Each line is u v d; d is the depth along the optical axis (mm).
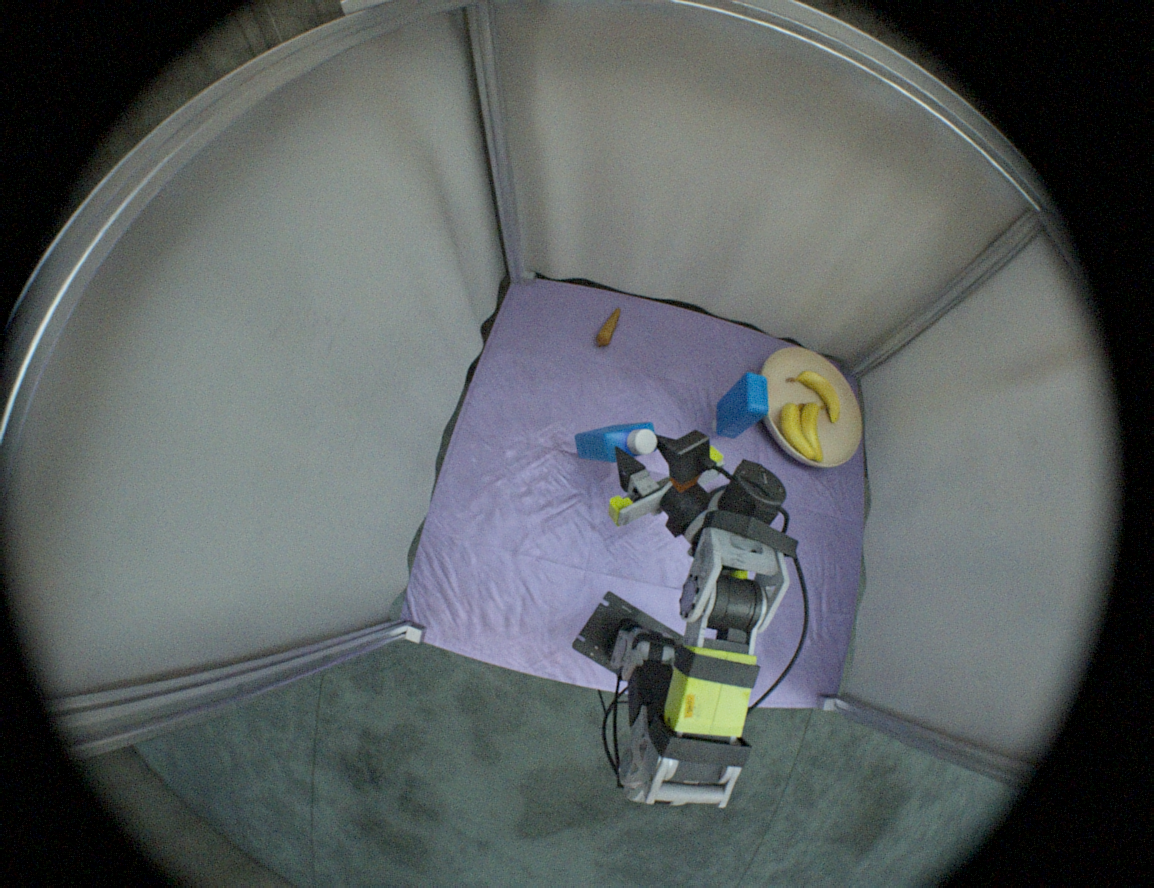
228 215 147
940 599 386
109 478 116
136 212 67
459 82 302
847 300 565
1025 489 247
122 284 91
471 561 640
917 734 293
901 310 514
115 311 94
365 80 185
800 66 205
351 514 436
